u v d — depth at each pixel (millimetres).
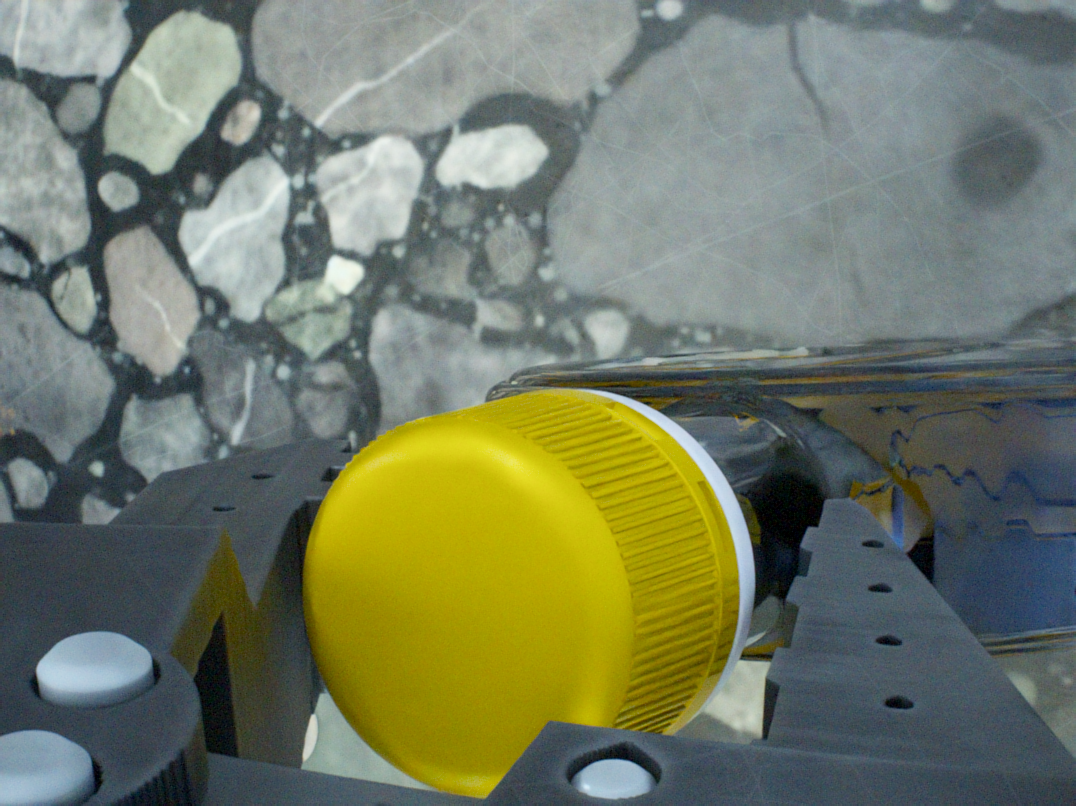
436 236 293
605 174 274
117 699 71
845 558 118
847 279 252
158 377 333
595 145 275
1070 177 232
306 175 308
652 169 269
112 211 337
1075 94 230
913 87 244
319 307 309
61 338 348
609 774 72
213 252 322
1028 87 234
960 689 94
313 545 115
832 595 110
